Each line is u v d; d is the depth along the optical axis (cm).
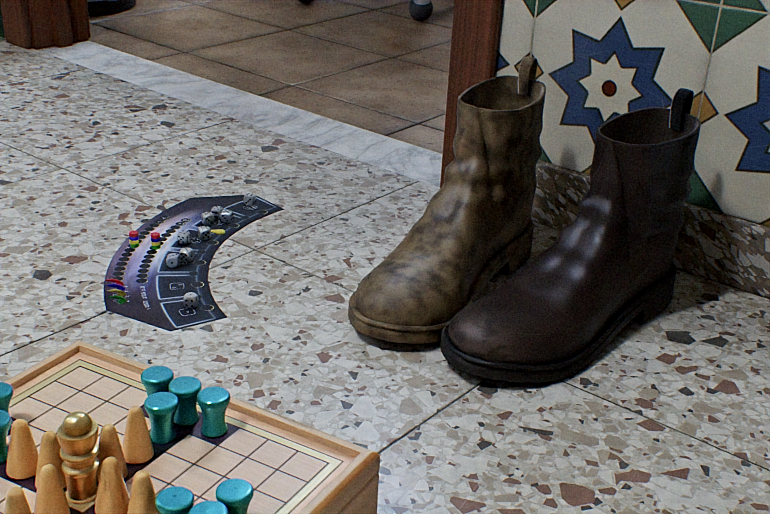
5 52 177.6
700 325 104.7
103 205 124.1
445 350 94.0
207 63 178.8
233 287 107.3
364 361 95.6
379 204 128.3
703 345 101.2
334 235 119.7
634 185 96.8
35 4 177.4
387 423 87.1
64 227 118.2
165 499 64.6
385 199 129.8
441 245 102.8
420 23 211.1
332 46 192.7
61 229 117.7
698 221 112.3
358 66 182.0
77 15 184.0
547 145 122.2
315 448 74.8
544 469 82.7
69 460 67.0
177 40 190.7
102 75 169.5
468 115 104.5
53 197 125.5
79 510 68.2
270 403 89.0
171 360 94.4
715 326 104.6
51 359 82.9
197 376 92.2
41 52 178.9
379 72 179.2
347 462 73.6
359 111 160.0
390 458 82.9
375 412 88.5
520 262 113.5
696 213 112.2
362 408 88.9
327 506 69.0
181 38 192.0
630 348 100.0
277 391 90.7
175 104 158.6
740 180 109.2
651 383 94.7
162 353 95.4
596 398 92.0
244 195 125.9
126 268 109.9
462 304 102.0
